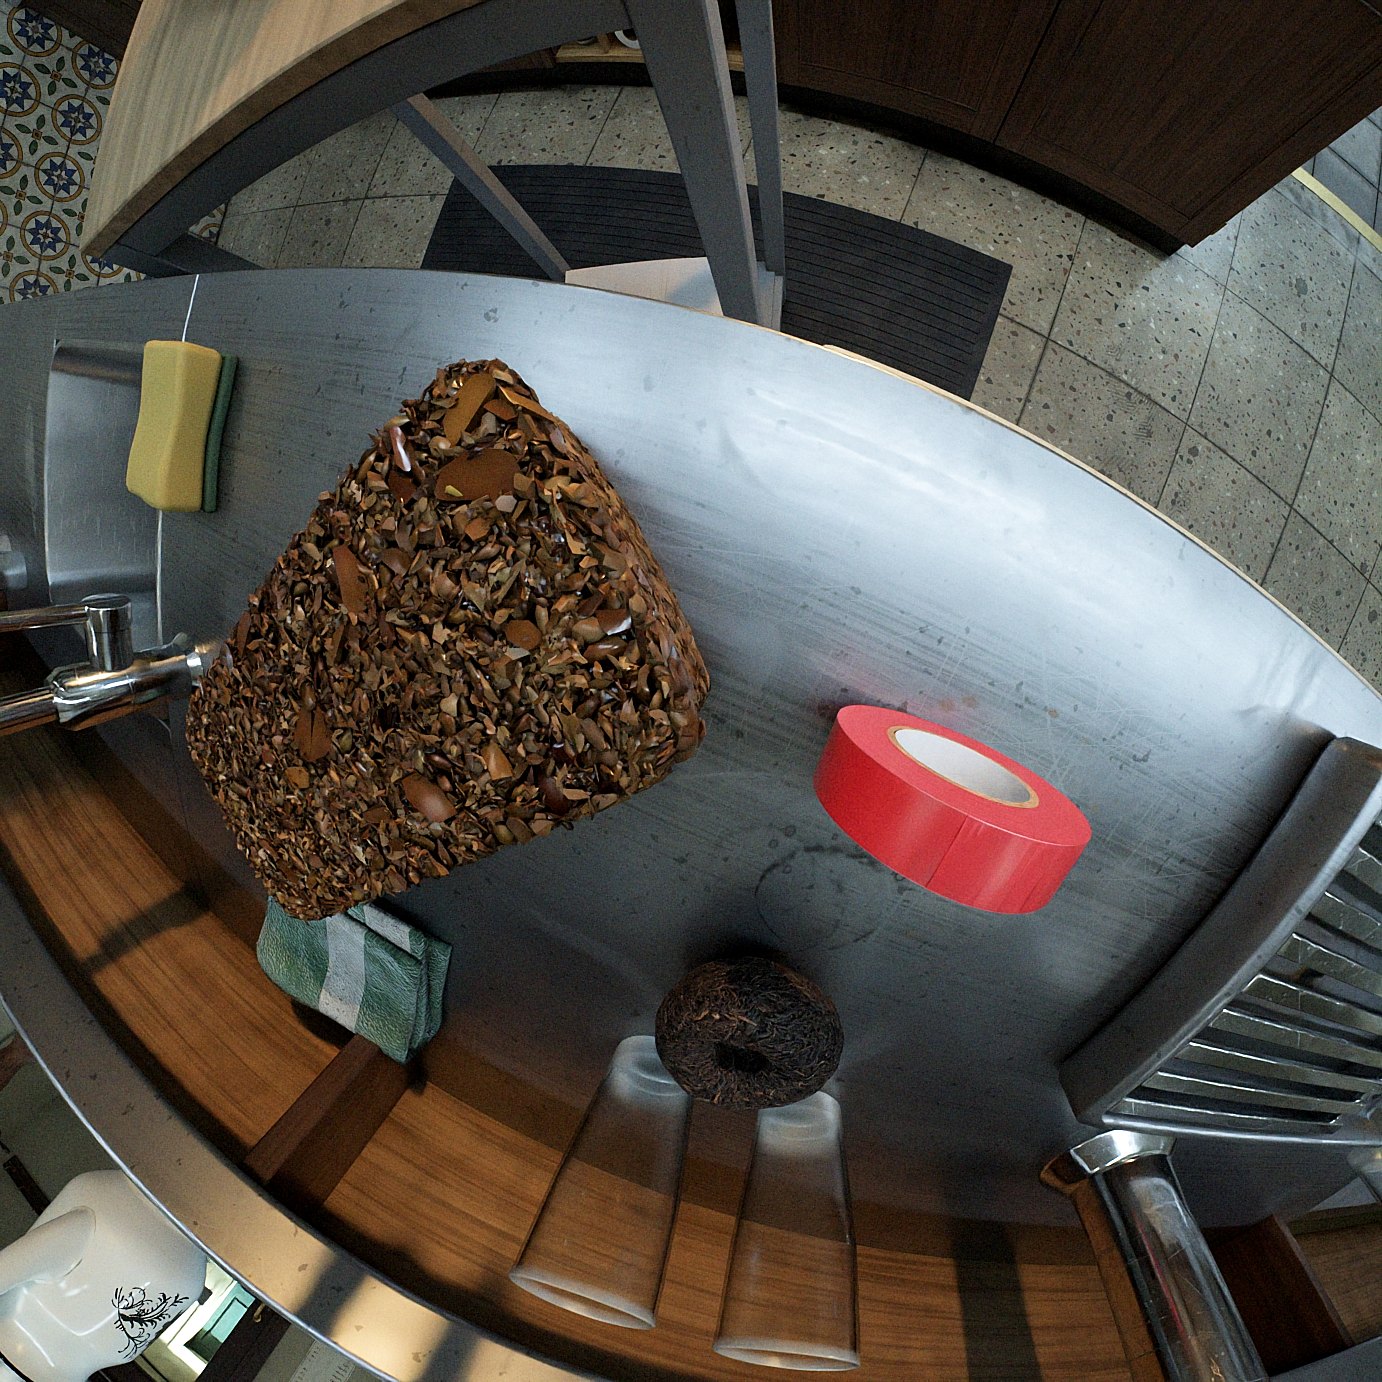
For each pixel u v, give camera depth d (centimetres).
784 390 13.1
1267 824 12.6
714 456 14.1
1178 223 49.4
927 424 12.5
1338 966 10.0
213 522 19.7
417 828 12.8
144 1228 11.1
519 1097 27.4
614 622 9.8
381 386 15.7
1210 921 13.5
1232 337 60.8
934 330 78.9
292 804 15.2
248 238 100.4
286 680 12.8
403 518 10.4
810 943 18.2
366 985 23.4
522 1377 8.8
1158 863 14.2
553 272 72.7
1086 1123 14.5
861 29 43.4
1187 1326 7.4
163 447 15.4
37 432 23.9
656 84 13.5
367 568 11.0
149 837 33.4
